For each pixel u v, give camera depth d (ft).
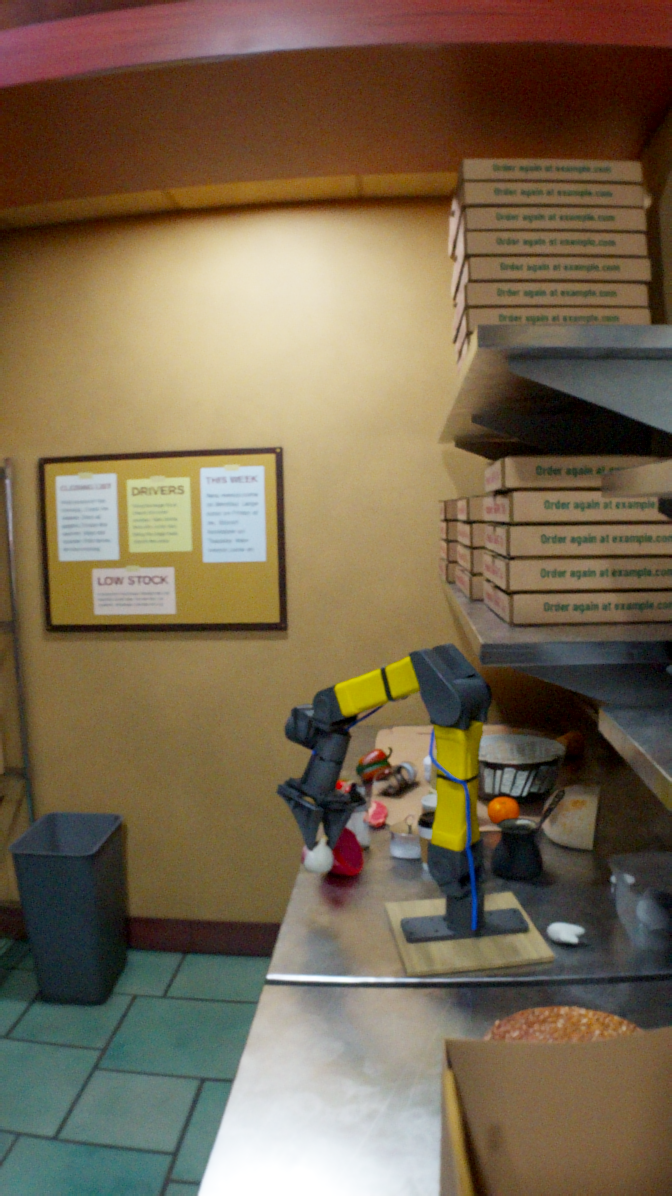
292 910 4.520
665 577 4.009
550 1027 2.856
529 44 4.118
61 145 5.246
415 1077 3.020
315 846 4.560
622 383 3.668
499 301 5.082
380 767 6.780
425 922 4.204
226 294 8.660
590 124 5.123
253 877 9.295
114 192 6.198
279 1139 2.671
